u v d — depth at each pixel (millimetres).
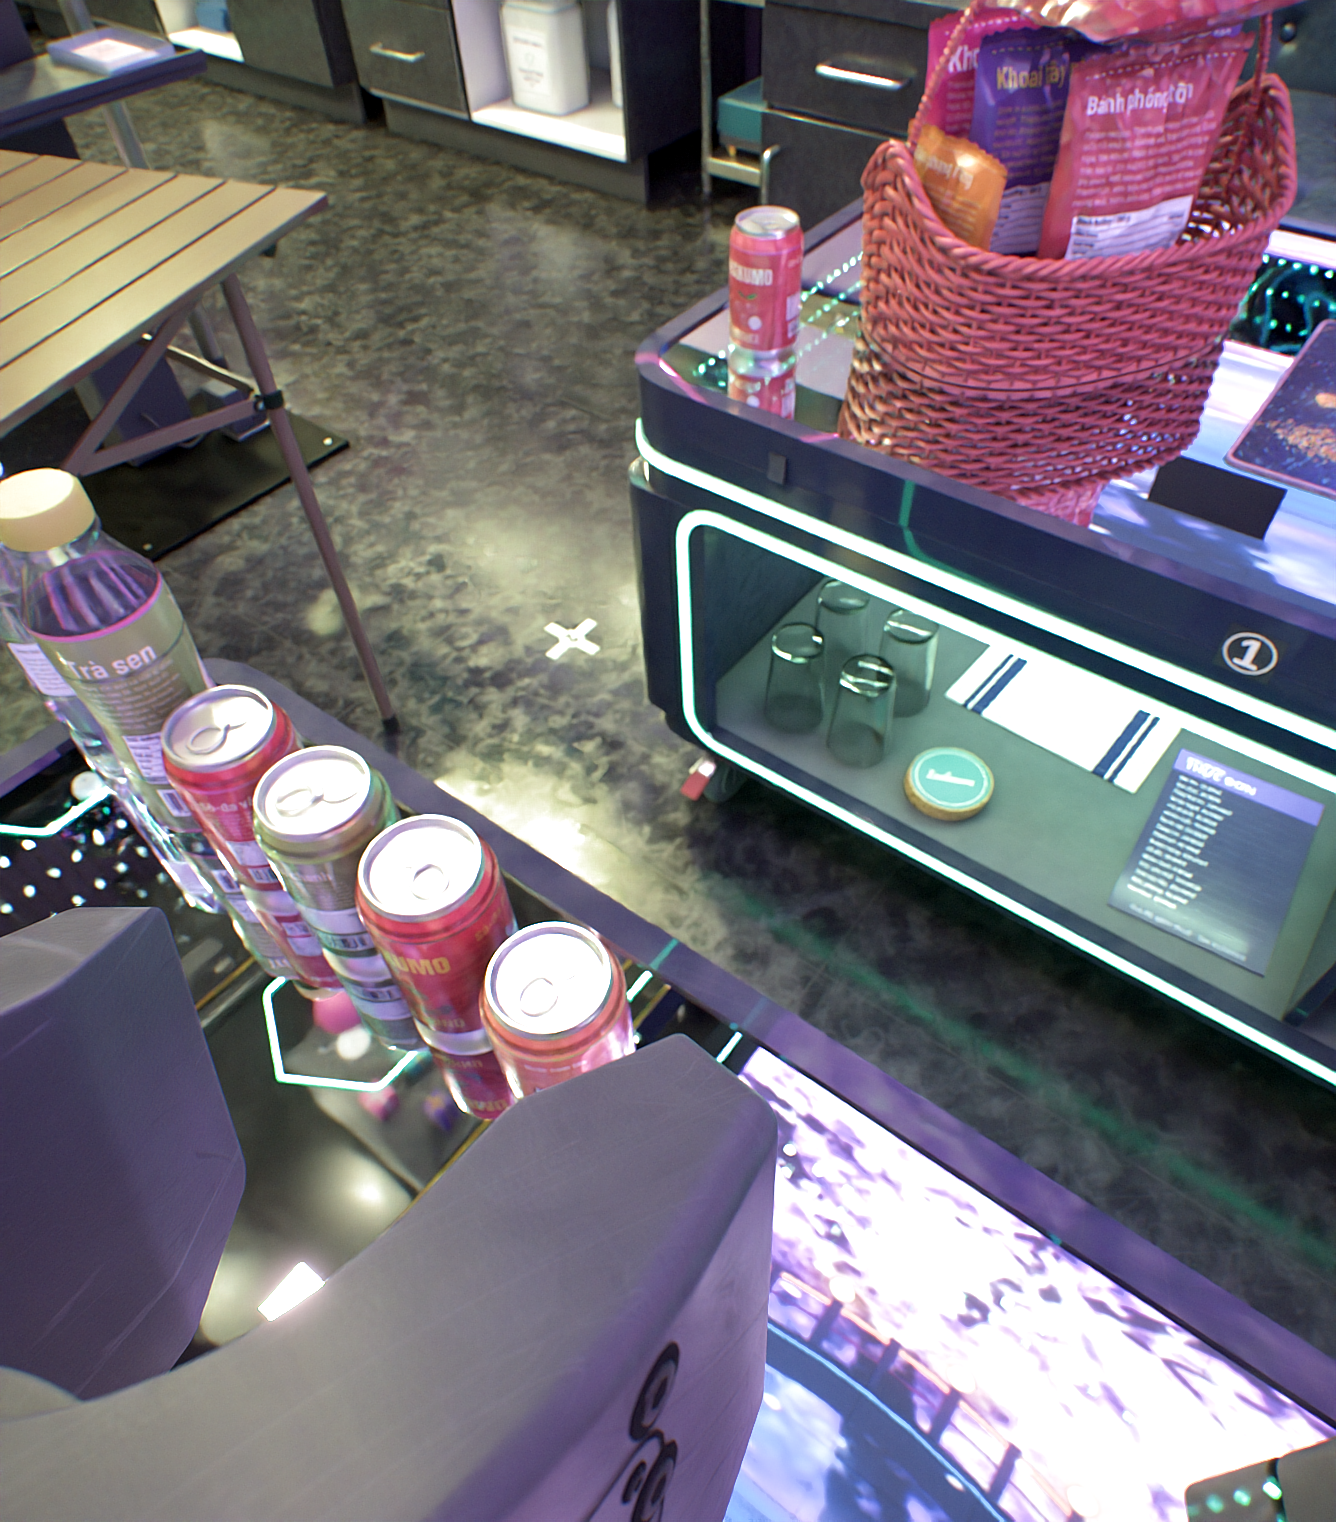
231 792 506
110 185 1012
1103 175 815
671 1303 91
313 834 468
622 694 1525
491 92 2814
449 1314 84
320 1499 71
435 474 1906
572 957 453
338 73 2983
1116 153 806
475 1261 89
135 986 143
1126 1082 1123
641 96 2510
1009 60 813
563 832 1361
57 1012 126
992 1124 1096
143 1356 150
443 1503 71
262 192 993
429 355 2195
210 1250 165
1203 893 1084
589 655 1581
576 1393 80
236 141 3048
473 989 486
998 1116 1101
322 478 1905
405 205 2715
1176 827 1141
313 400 2085
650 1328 88
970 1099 1114
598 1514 87
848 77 1764
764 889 1296
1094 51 831
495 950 480
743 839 1347
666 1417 96
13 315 837
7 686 1562
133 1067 142
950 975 1212
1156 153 815
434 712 1509
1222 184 992
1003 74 818
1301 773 775
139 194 996
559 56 2658
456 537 1781
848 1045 1157
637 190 2682
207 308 2357
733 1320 113
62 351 796
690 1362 99
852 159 1893
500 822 1374
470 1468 73
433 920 443
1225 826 1140
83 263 898
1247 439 857
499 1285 87
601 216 2643
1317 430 863
